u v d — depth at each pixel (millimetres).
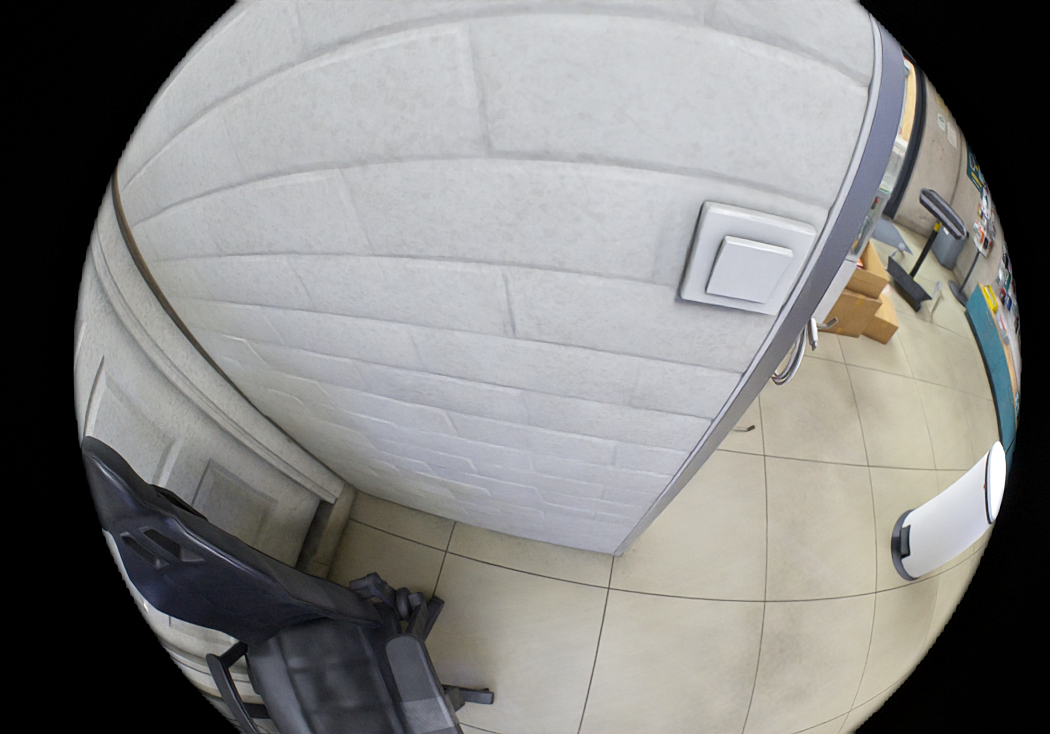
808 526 1225
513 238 276
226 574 413
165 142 210
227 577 424
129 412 470
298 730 466
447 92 192
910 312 1905
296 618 656
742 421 1526
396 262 322
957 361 1632
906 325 1832
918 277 2147
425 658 534
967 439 1287
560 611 1133
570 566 1226
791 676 882
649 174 215
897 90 103
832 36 104
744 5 114
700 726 833
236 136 221
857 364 1671
